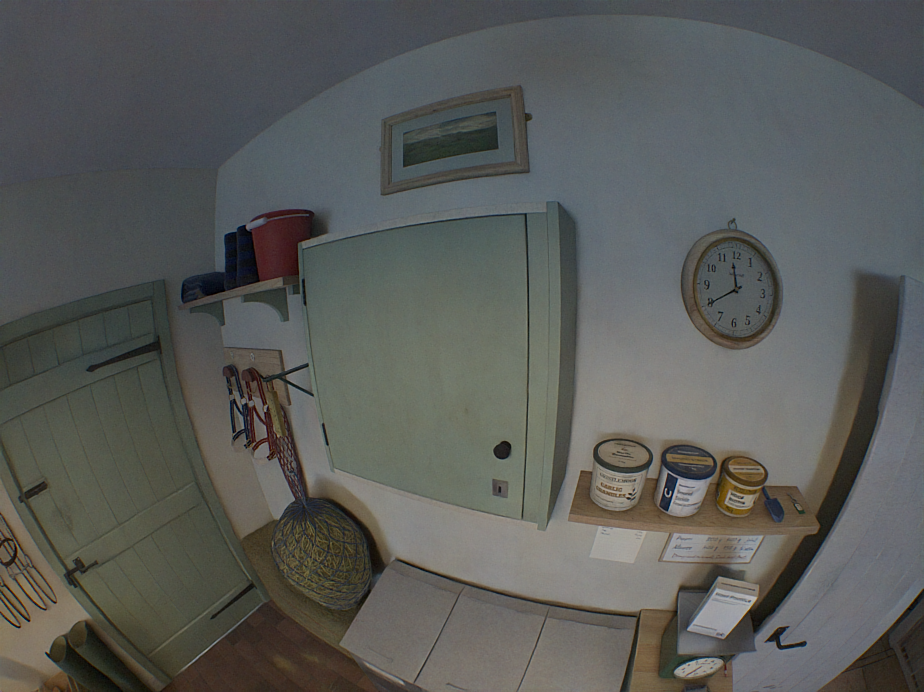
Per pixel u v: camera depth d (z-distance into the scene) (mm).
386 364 703
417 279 615
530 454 628
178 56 296
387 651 910
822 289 447
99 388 783
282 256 825
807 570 414
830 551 368
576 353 776
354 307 695
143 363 1001
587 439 826
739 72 346
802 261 458
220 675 959
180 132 668
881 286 331
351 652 959
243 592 1468
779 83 298
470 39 584
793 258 470
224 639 1225
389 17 467
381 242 622
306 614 1328
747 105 382
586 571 949
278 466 1524
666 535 800
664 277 638
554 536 956
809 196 391
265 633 1385
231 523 1498
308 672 1195
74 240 538
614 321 717
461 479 714
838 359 461
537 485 642
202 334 1326
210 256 1286
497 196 733
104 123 326
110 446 831
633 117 533
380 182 816
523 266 531
